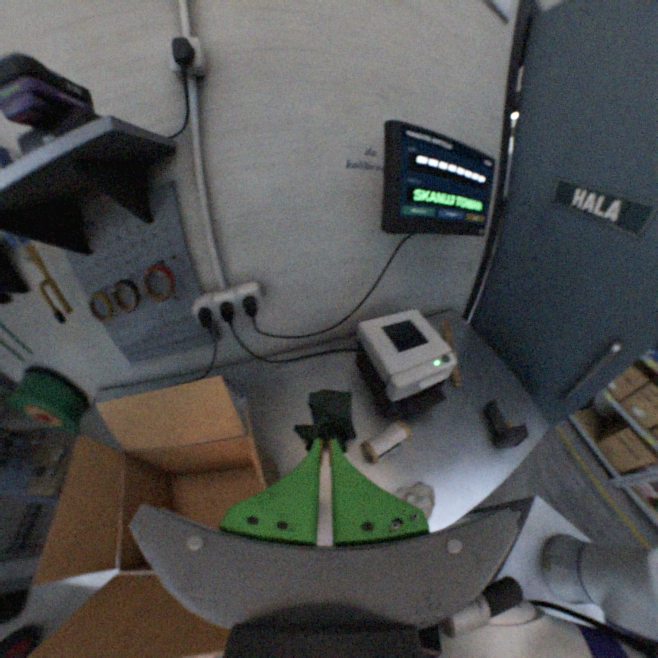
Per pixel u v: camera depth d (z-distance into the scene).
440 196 0.419
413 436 0.515
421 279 0.769
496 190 0.577
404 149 0.326
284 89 0.263
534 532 0.243
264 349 0.743
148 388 0.607
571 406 0.422
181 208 0.377
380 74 0.264
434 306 0.896
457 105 0.333
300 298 0.661
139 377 0.618
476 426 0.503
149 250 0.385
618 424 0.570
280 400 0.619
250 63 0.192
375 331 0.582
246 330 0.669
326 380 0.675
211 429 0.318
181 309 0.540
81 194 0.202
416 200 0.414
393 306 0.810
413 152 0.333
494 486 0.341
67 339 0.373
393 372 0.479
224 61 0.170
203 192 0.359
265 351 0.750
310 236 0.547
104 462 0.190
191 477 0.395
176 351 0.598
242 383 0.662
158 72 0.133
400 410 0.562
